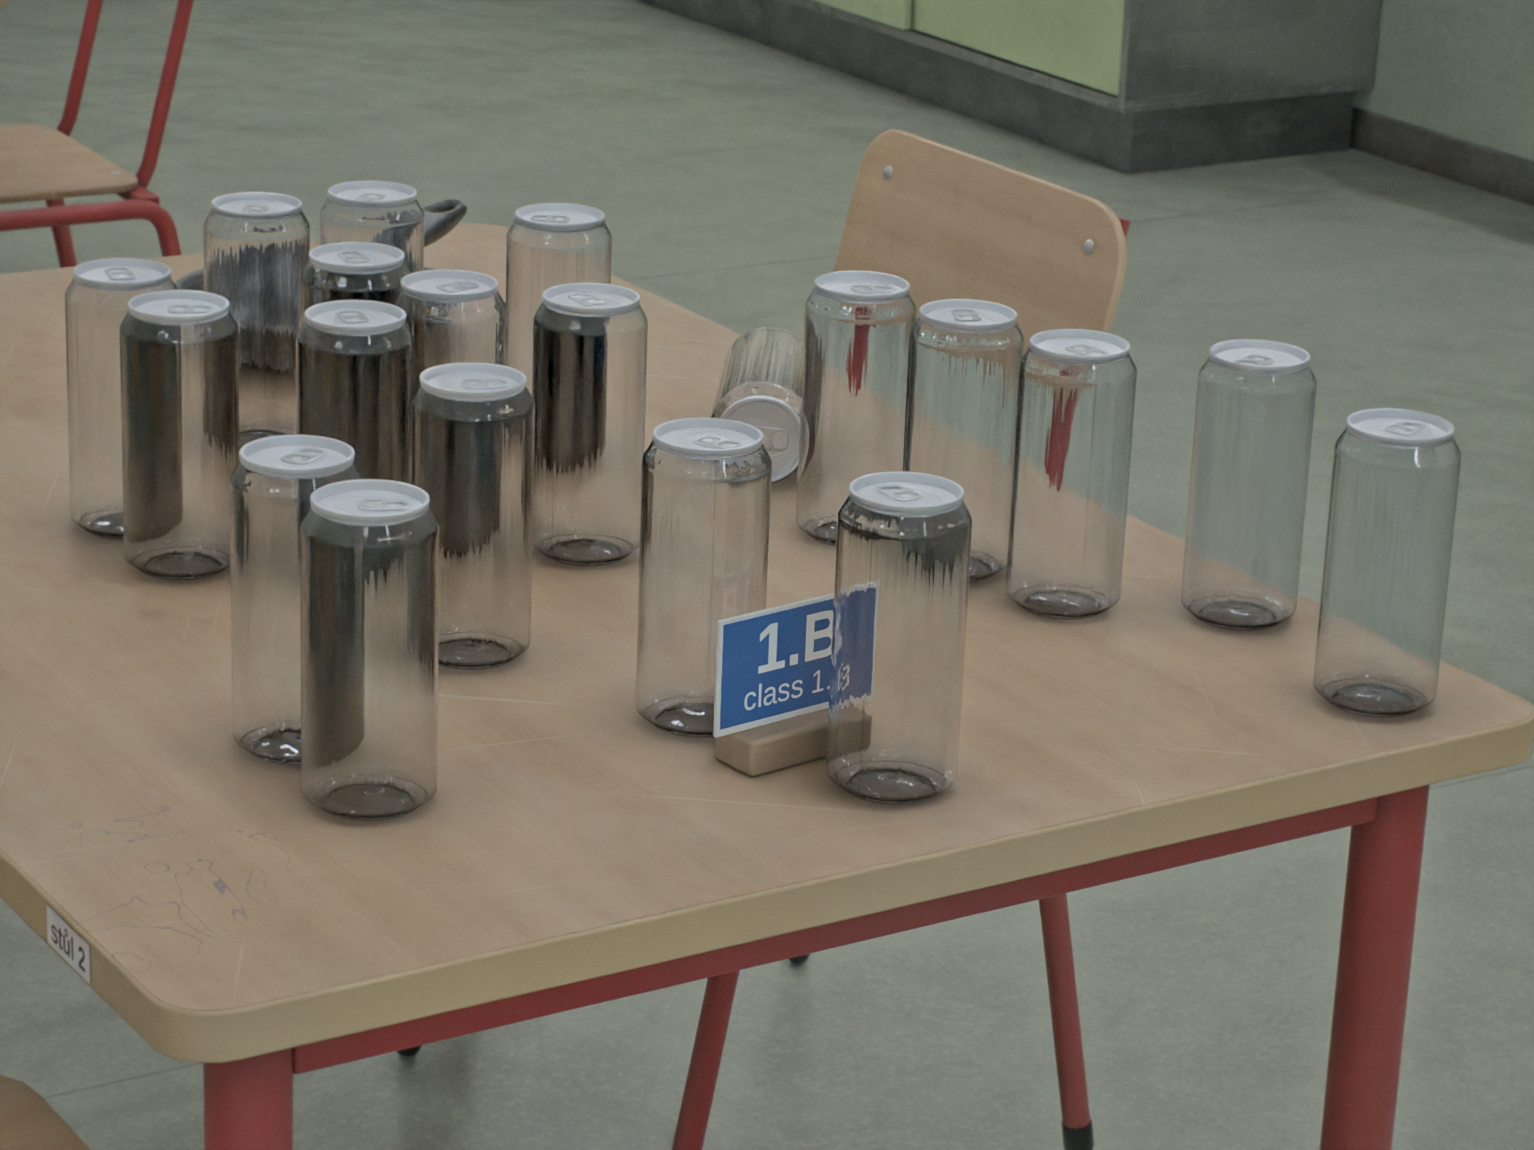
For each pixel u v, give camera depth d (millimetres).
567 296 2127
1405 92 6187
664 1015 3039
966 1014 3063
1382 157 6249
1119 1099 2928
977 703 1959
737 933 1716
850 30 6713
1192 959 3182
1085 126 6142
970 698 1965
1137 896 3304
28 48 6680
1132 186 5975
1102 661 2027
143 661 1970
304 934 1654
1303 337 5134
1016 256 2725
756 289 5265
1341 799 1907
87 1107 2848
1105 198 5888
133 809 1780
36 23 6903
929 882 1771
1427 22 6116
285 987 1602
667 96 6500
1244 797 1868
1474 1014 3101
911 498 1790
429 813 1790
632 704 1938
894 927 1834
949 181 2798
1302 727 1944
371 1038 1683
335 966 1623
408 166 5910
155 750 1852
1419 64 6148
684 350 2589
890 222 2854
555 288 2129
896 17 6474
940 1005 3077
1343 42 6183
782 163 6035
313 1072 2918
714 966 1780
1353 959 2031
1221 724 1944
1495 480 4534
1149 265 5486
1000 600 2116
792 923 1732
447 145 6064
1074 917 3256
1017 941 3203
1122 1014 3074
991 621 2081
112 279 2124
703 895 1711
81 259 5277
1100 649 2045
